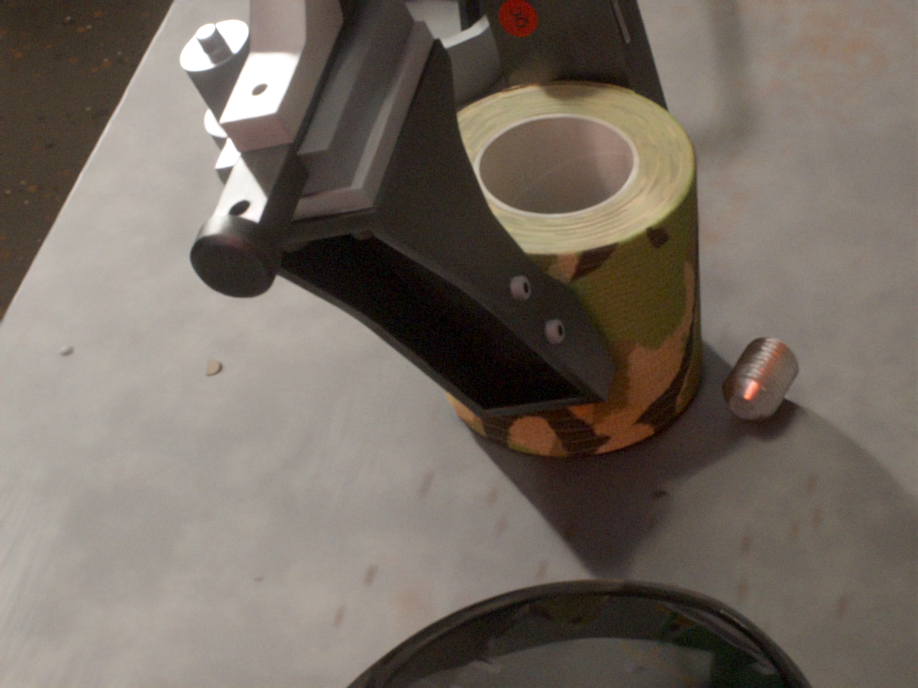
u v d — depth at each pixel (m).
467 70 0.574
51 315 0.539
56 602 0.480
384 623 0.469
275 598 0.476
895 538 0.473
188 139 0.578
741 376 0.490
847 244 0.533
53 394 0.521
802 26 0.589
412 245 0.407
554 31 0.499
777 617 0.462
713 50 0.586
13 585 0.484
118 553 0.487
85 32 2.149
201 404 0.515
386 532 0.485
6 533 0.494
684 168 0.474
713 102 0.572
